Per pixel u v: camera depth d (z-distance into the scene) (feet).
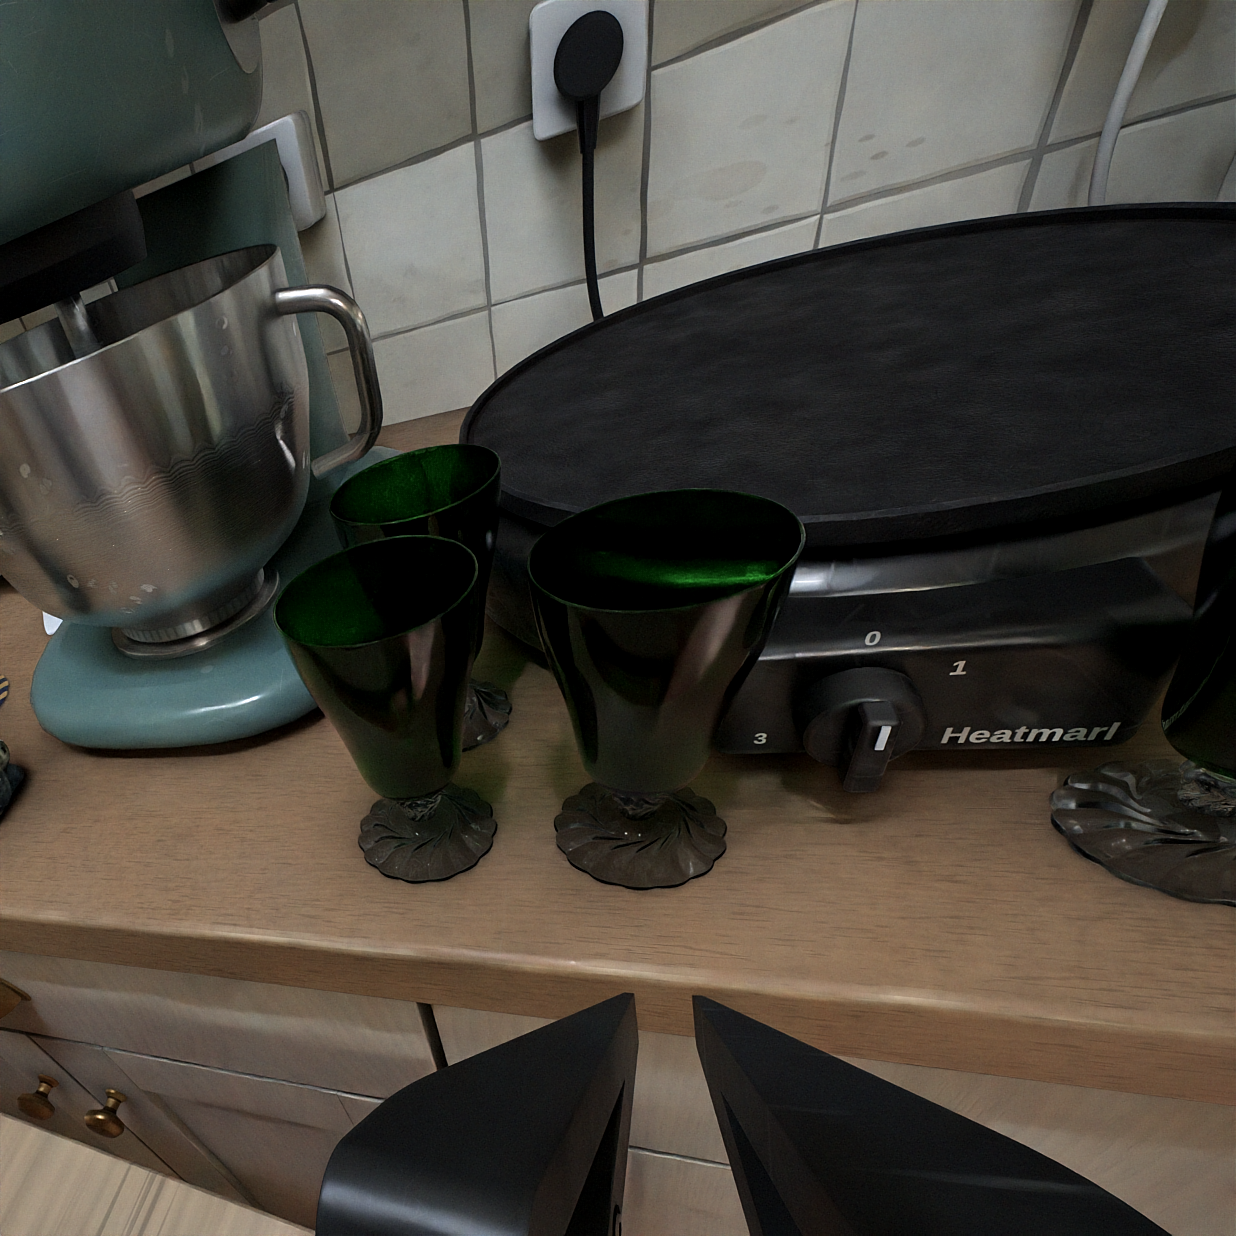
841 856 0.772
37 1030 1.752
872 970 0.683
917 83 1.416
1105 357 0.821
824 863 0.772
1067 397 0.791
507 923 0.842
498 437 1.204
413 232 1.828
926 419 0.846
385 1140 0.238
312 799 1.100
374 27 1.587
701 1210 1.379
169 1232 0.858
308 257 1.936
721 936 0.751
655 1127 1.129
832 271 1.260
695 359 1.177
